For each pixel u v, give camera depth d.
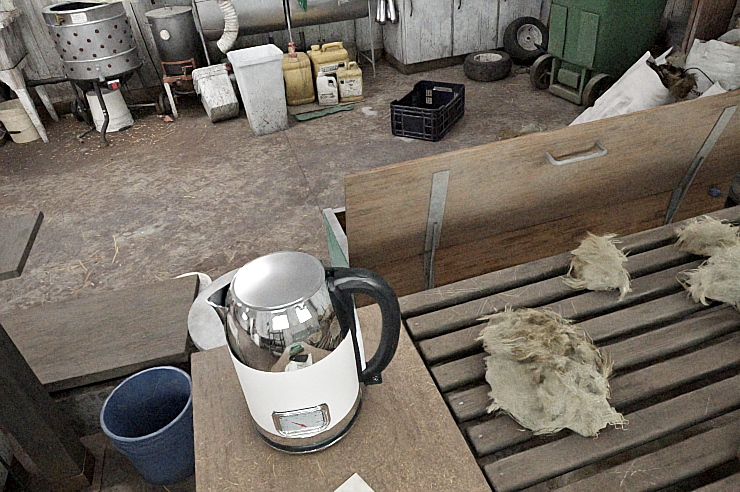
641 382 0.743
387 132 3.528
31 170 3.466
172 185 3.135
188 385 1.581
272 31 4.118
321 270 0.620
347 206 1.162
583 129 1.225
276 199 2.902
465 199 1.275
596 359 0.714
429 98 3.986
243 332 0.582
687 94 2.648
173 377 1.606
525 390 0.700
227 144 3.569
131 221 2.827
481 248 1.458
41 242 2.722
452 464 0.664
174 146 3.610
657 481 0.626
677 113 1.292
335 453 0.689
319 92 3.948
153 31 3.778
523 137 1.187
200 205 2.912
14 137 3.859
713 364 0.759
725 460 0.646
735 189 2.474
